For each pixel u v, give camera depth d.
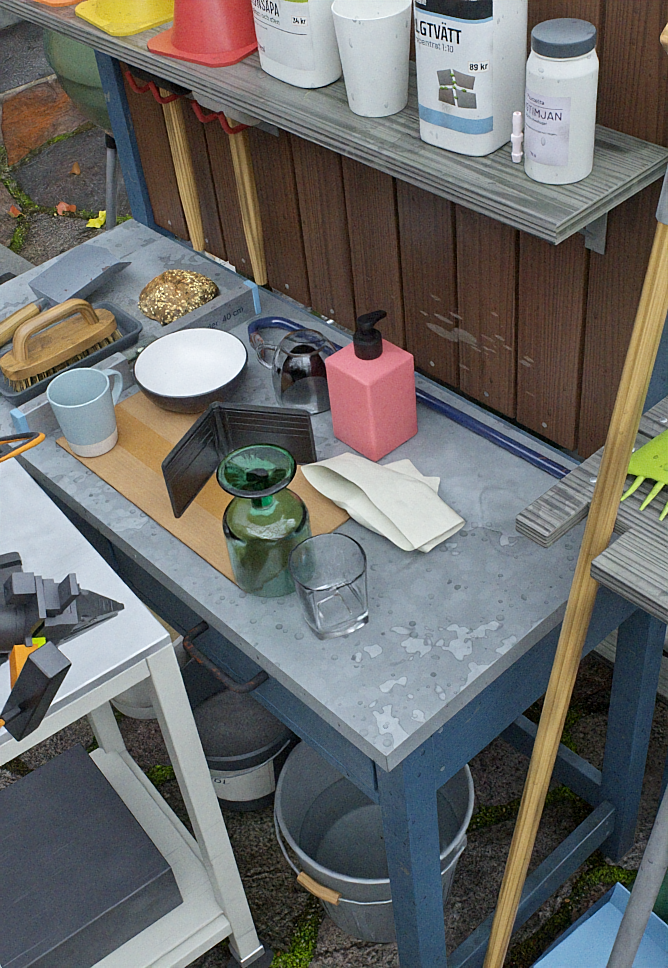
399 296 1.556
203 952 1.684
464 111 1.101
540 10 1.138
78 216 3.611
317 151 1.520
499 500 1.413
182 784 1.465
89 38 1.452
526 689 1.366
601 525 1.087
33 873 1.643
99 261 1.834
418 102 1.142
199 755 1.427
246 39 1.357
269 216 1.685
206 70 1.331
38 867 1.649
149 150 1.840
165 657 1.294
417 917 1.431
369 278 1.584
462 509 1.407
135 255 1.892
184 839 1.790
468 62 1.067
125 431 1.564
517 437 1.492
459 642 1.262
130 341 1.689
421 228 1.447
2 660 1.134
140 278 1.841
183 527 1.421
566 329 1.350
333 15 1.157
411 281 1.518
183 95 1.620
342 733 1.223
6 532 1.417
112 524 1.443
